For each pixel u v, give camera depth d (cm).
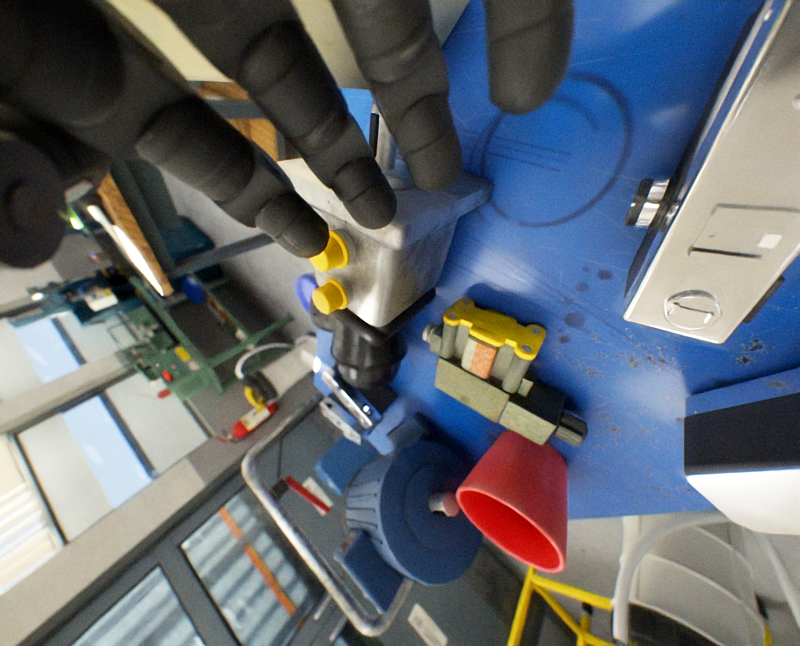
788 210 8.8
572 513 33.8
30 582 162.0
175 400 253.7
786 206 8.9
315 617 185.0
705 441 15.7
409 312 24.7
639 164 15.4
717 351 17.3
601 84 14.9
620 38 13.7
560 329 23.1
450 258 26.7
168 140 6.3
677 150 14.3
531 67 5.5
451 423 41.2
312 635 183.5
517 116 17.9
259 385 208.7
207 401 248.5
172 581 183.7
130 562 179.5
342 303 20.5
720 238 10.1
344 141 8.5
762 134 8.5
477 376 26.3
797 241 9.1
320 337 56.8
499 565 233.3
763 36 8.0
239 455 228.0
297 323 265.5
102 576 170.0
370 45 6.2
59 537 182.1
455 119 20.3
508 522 31.1
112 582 177.6
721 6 11.6
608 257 18.5
